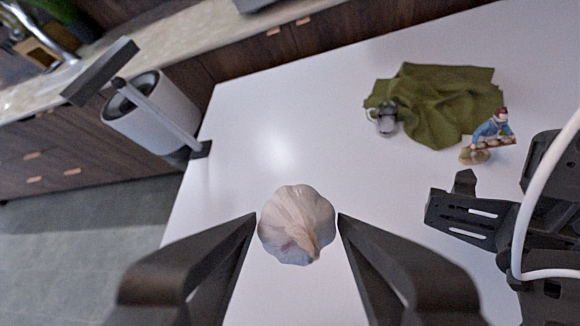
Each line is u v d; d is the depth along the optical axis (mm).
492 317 290
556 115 388
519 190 351
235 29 797
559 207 156
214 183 585
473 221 219
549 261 153
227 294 99
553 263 151
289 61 877
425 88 482
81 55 1425
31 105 1218
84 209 2122
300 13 706
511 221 191
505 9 550
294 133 579
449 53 539
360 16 726
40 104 1166
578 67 417
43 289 1758
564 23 474
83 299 1570
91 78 413
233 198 538
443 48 554
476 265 322
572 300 131
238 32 775
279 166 540
